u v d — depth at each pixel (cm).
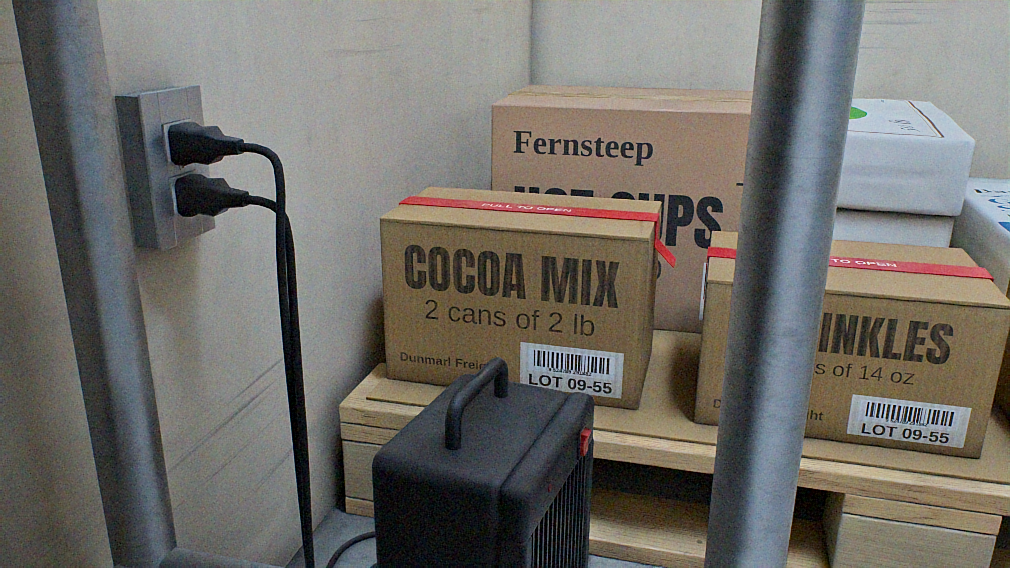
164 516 53.6
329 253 92.2
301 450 65.6
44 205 52.4
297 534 90.8
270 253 79.9
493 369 71.9
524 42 171.0
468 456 65.8
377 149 102.6
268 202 60.6
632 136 105.9
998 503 77.3
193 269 68.2
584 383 92.0
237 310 75.1
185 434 69.1
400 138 109.6
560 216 92.8
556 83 178.9
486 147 150.3
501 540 63.3
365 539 93.4
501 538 63.3
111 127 46.0
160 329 64.7
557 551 72.5
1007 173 161.8
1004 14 153.5
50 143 44.2
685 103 109.8
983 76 157.6
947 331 78.9
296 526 90.4
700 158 104.9
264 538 83.7
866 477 79.9
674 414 90.8
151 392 51.4
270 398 82.4
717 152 104.2
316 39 84.9
